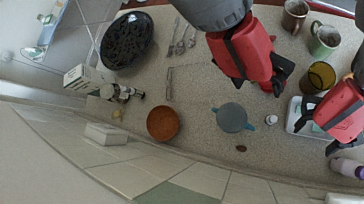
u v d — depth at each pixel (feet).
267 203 0.784
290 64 0.718
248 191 0.949
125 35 2.378
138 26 2.314
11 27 3.371
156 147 1.707
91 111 2.435
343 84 0.700
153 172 0.982
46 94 4.349
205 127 1.763
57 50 5.070
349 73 1.210
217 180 1.082
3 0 2.879
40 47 4.155
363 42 0.569
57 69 5.235
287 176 1.354
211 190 0.887
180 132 1.852
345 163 0.987
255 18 0.690
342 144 0.819
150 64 2.180
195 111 1.837
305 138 1.372
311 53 1.449
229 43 0.702
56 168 0.661
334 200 0.741
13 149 0.622
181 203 0.671
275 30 1.672
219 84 1.798
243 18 0.705
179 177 1.002
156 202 0.633
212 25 0.629
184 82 1.952
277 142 1.470
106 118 2.288
